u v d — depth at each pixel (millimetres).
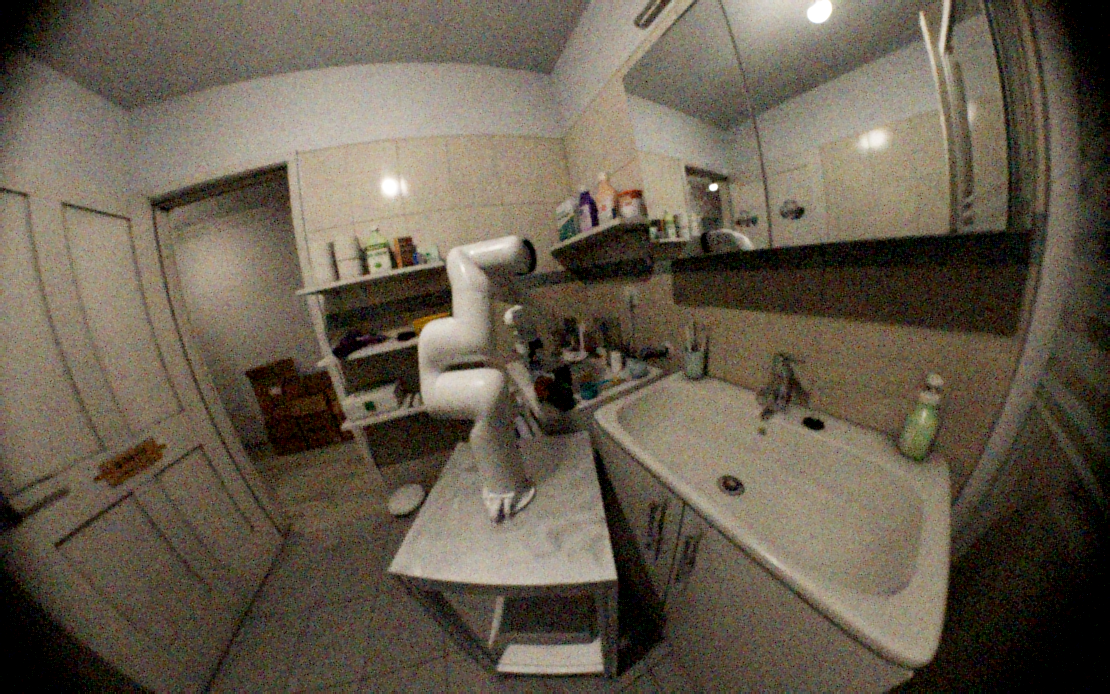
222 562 522
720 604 286
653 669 429
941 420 203
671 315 855
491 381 401
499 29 811
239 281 1679
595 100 903
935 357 214
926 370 227
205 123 557
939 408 207
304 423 1801
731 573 269
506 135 1128
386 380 1066
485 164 1113
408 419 1126
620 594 685
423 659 497
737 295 597
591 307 1405
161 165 499
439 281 1113
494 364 1269
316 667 403
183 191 576
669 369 914
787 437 418
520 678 454
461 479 535
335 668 417
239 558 596
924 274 218
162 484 427
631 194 751
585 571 295
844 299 352
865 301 316
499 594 298
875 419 309
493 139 1107
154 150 469
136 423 400
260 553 707
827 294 383
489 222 1166
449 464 594
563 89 1099
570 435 661
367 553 904
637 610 615
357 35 649
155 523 351
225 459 734
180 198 589
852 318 343
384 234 986
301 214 819
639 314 1026
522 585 285
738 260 571
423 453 1172
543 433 716
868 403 322
